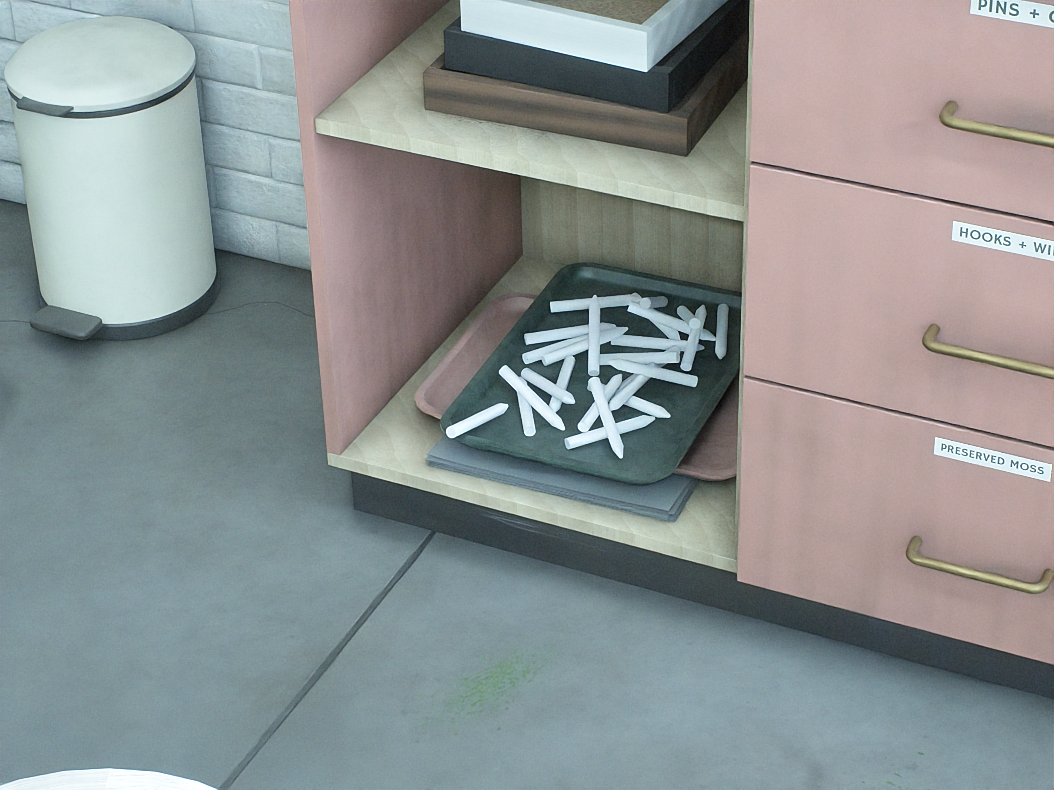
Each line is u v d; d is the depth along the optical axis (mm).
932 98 2251
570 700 2669
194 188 3257
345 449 2868
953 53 2218
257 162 3371
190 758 2606
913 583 2560
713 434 2853
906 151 2293
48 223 3229
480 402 2878
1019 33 2179
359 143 2725
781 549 2614
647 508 2740
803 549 2601
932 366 2406
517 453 2765
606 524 2737
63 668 2734
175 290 3290
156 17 3312
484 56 2574
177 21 3300
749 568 2648
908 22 2221
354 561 2884
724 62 2601
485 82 2575
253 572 2871
